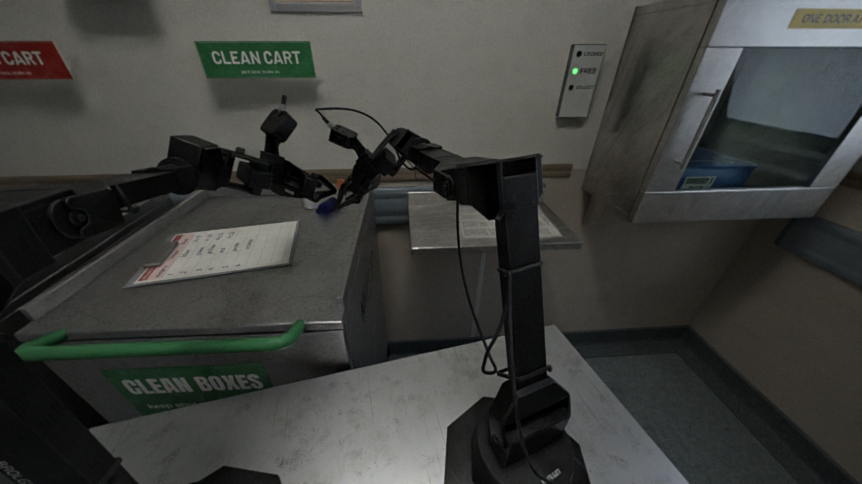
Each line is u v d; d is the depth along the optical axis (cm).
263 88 90.3
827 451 111.1
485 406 51.1
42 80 85.6
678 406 137.5
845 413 106.2
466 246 84.7
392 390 54.6
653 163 82.0
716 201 88.6
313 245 73.8
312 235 77.9
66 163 98.0
